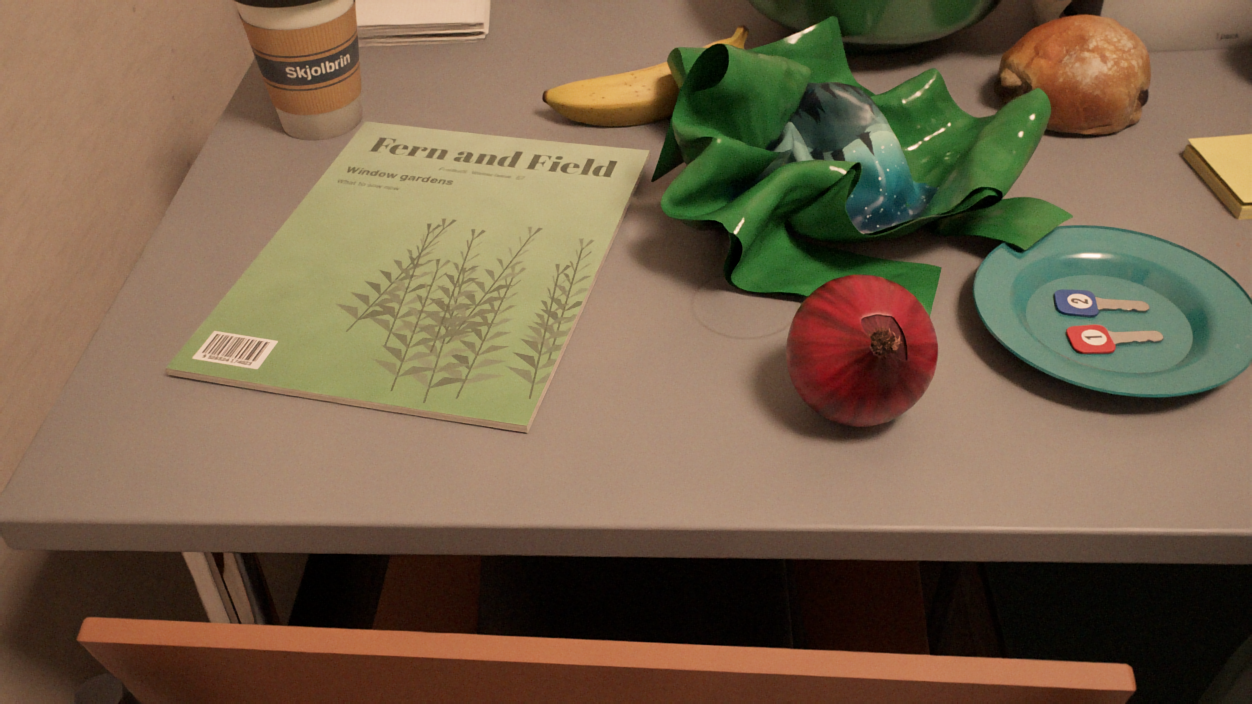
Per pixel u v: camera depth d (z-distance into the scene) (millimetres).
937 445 610
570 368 664
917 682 452
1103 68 799
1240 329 643
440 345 675
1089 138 826
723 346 674
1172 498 577
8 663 778
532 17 1000
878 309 578
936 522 571
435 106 892
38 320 813
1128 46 810
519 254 738
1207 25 903
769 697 475
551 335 677
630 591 887
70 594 856
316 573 1418
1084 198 771
